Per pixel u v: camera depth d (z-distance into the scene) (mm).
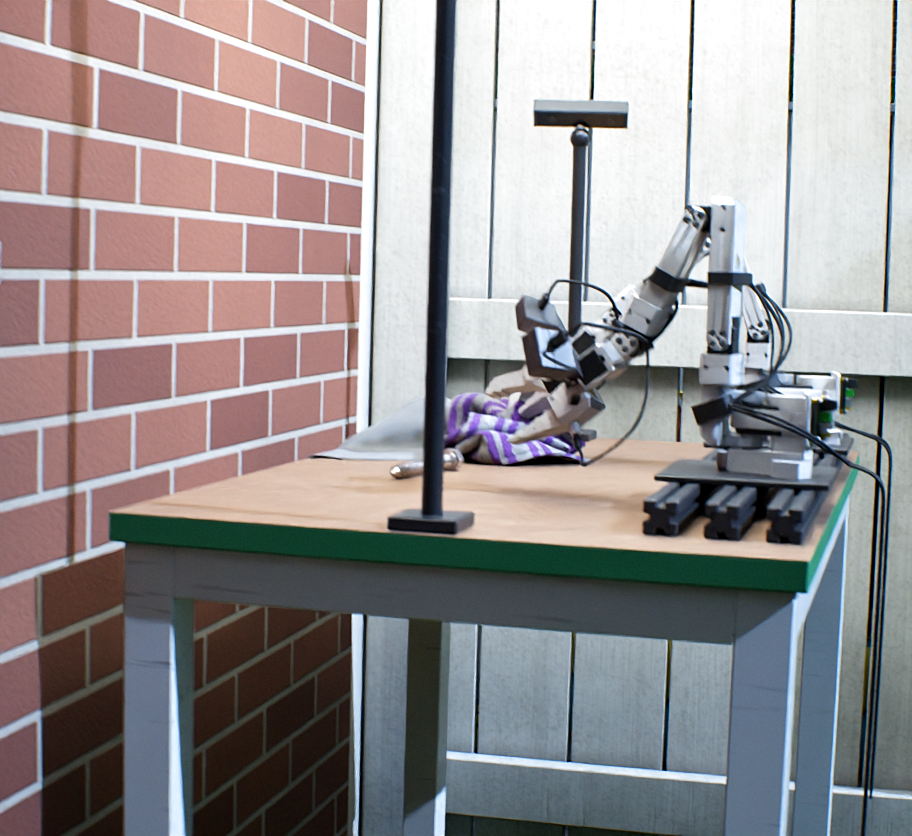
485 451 1954
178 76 1799
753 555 1362
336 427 2380
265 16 2037
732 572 1358
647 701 2577
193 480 1892
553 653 2608
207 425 1925
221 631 1993
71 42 1558
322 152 2267
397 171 2485
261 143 2047
